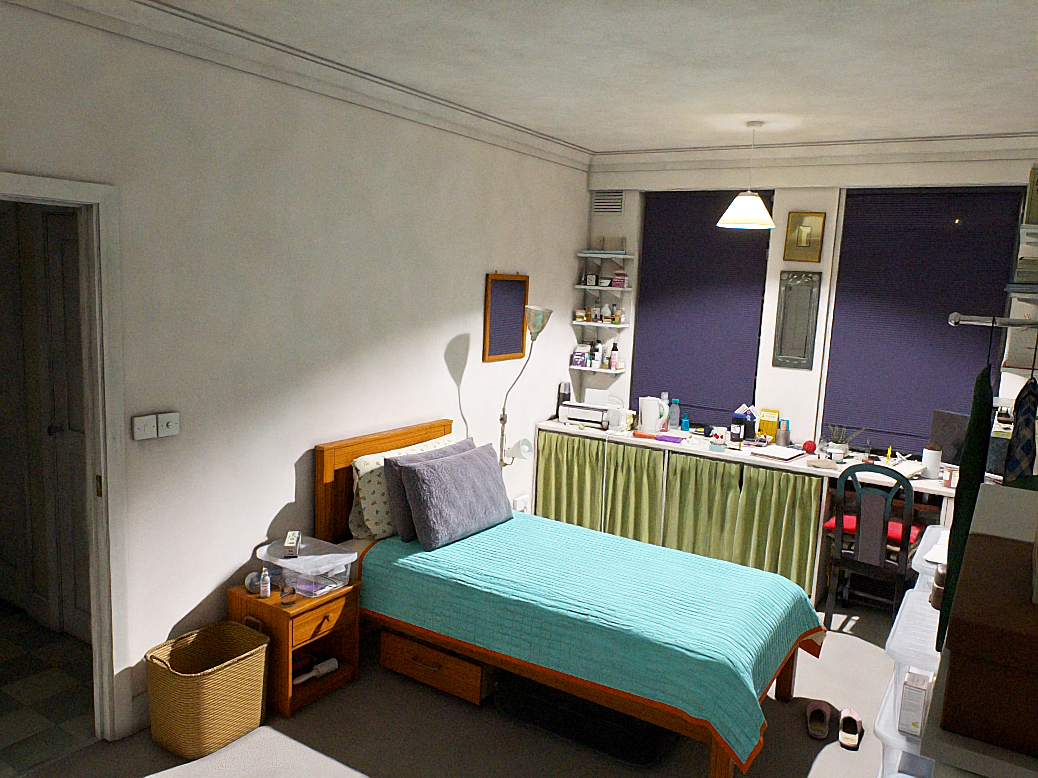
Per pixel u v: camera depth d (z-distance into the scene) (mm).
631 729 2967
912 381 4711
